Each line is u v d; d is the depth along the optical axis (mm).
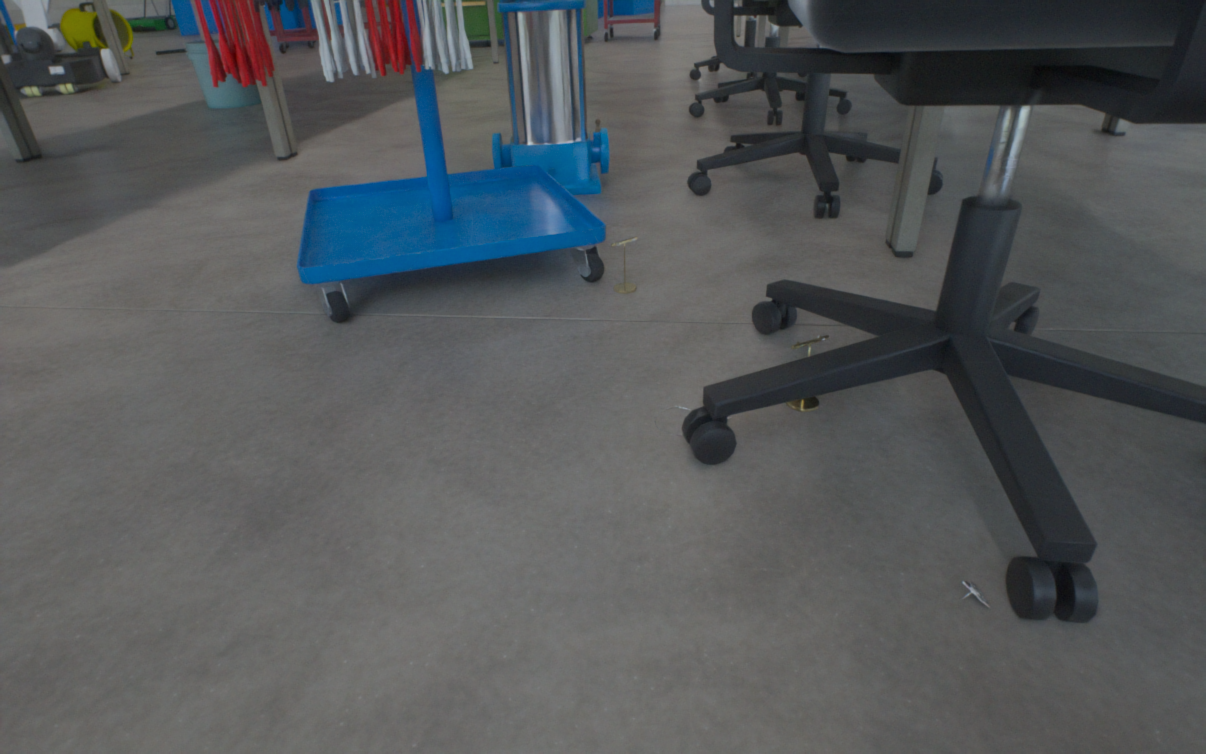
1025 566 547
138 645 570
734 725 489
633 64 4256
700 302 1125
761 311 1001
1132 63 537
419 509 706
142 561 656
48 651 569
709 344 996
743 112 2642
